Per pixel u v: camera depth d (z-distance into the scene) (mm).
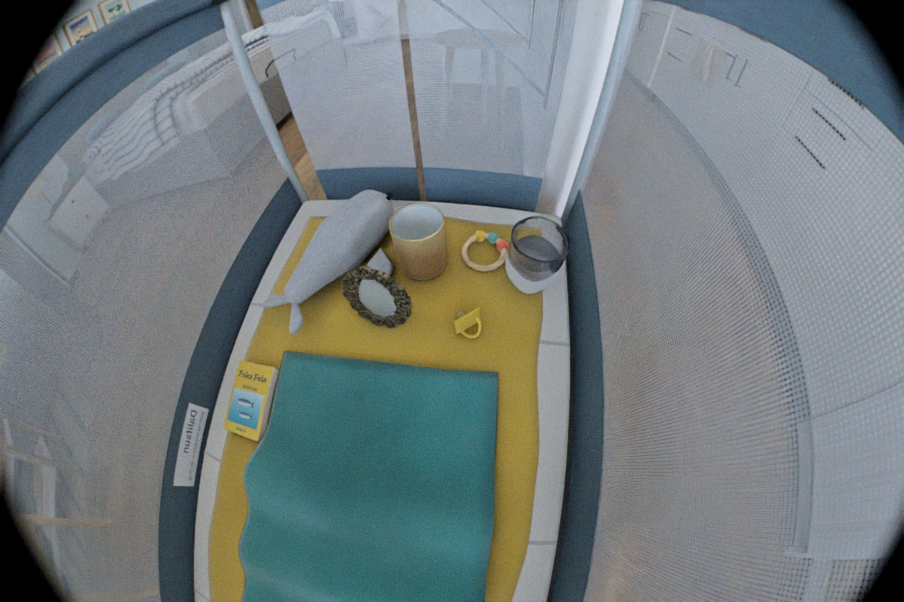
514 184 524
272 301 410
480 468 331
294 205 579
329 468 315
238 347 420
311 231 537
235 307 441
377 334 433
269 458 310
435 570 255
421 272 452
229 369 400
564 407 381
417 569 255
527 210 578
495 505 321
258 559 229
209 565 231
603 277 365
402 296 374
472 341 428
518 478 337
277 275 489
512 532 302
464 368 409
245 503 299
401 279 479
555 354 418
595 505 262
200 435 341
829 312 58
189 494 286
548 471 340
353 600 214
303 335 432
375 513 275
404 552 265
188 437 312
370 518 271
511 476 339
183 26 140
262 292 472
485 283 474
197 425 337
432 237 391
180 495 265
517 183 520
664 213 217
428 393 382
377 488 300
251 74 312
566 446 357
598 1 236
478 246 510
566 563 276
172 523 228
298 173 1013
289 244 524
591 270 411
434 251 419
